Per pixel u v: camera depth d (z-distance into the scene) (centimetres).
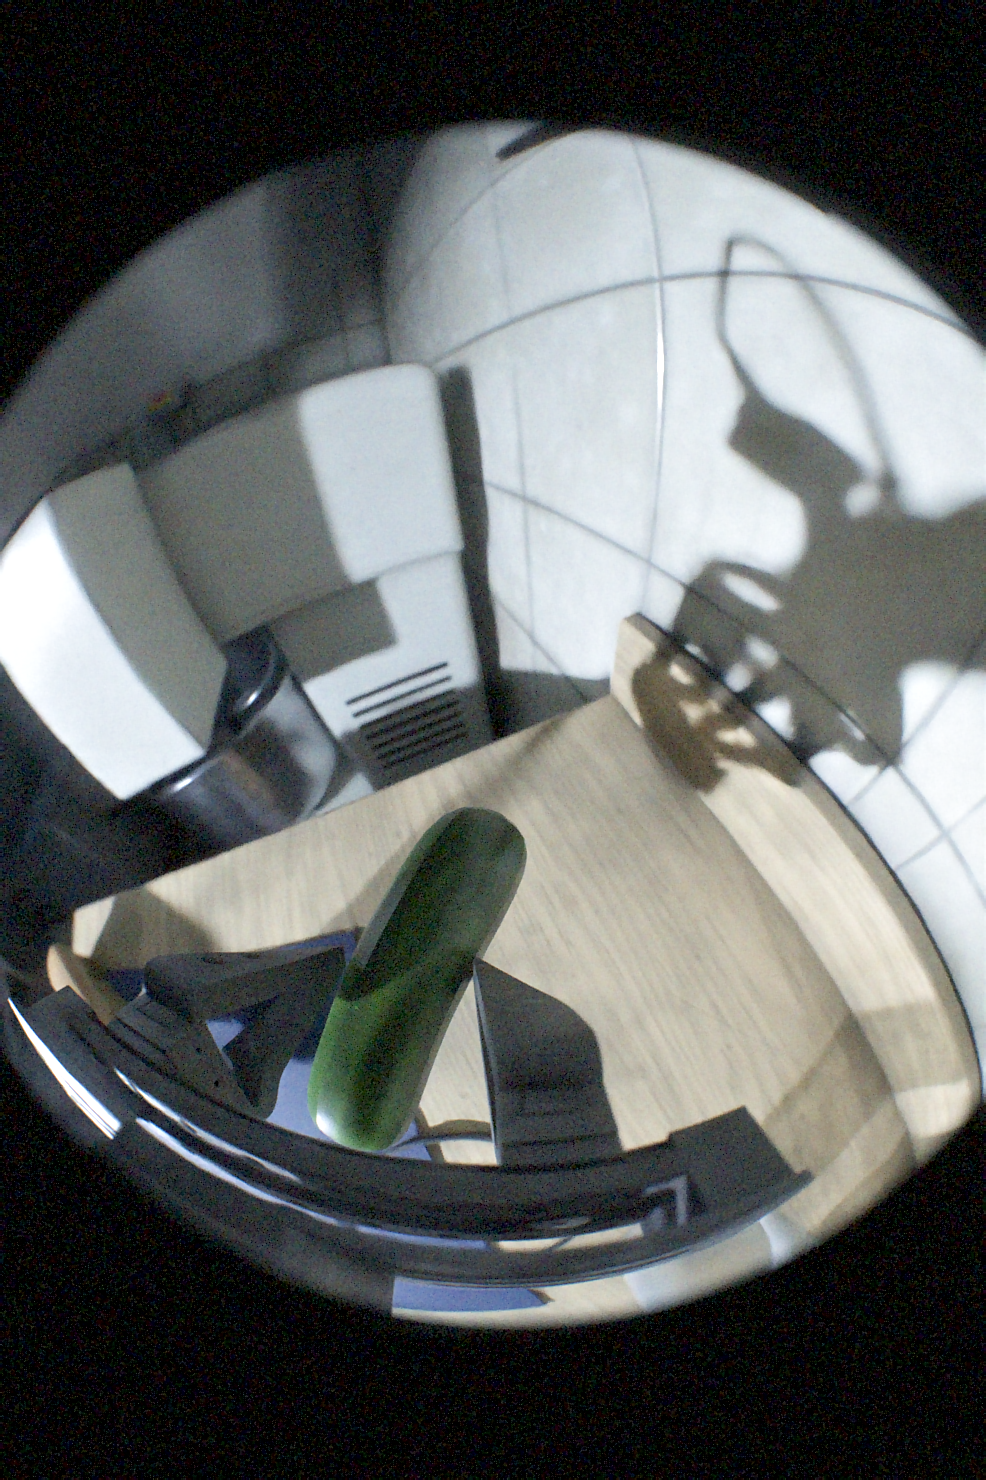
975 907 5.8
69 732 17.3
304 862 23.6
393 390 26.9
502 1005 6.9
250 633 76.0
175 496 22.7
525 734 30.0
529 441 29.5
